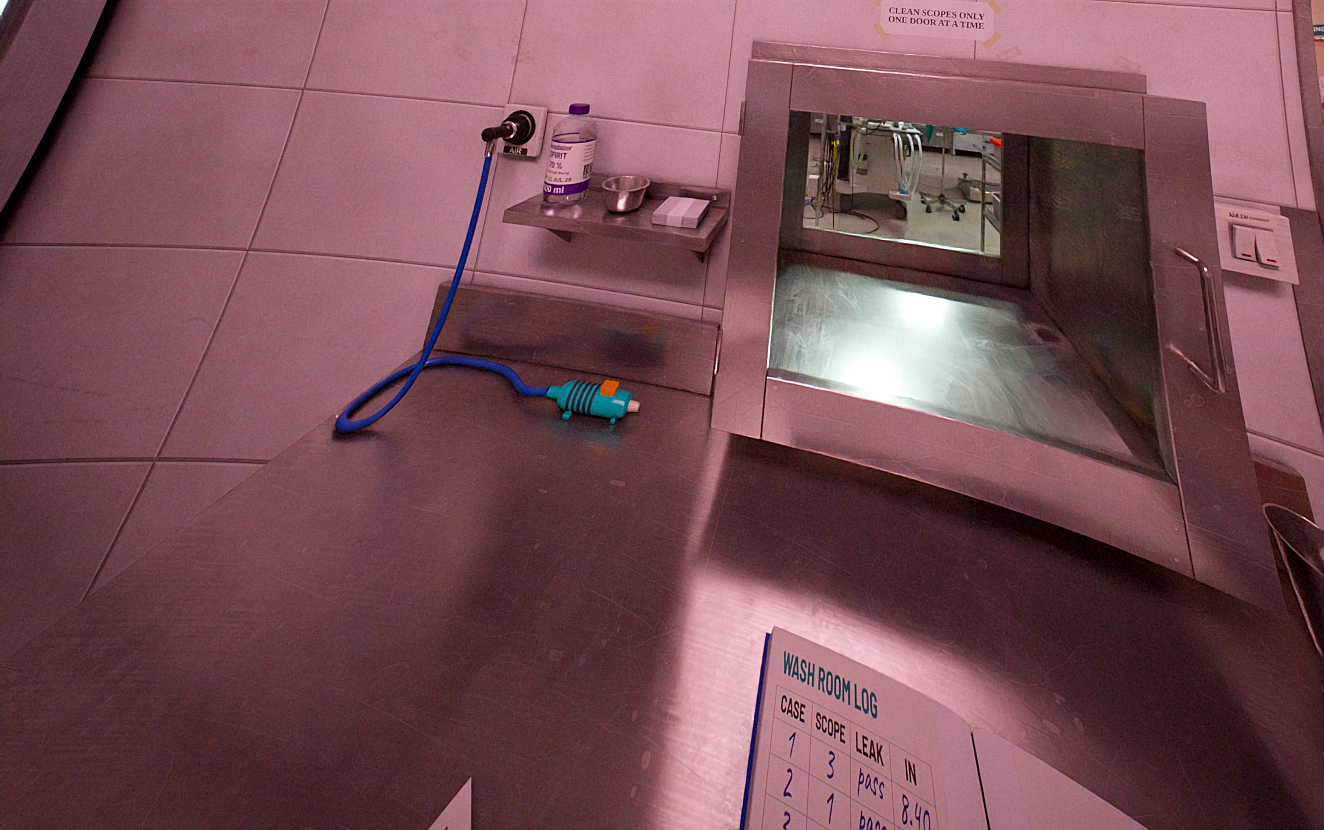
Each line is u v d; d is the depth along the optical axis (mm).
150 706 431
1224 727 452
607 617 448
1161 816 404
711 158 743
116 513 785
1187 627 505
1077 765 412
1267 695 478
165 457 789
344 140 838
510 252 765
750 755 388
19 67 858
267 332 800
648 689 412
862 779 378
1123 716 440
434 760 389
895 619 462
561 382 686
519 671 421
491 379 689
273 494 554
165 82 901
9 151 863
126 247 856
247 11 906
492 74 820
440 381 685
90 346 834
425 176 807
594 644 433
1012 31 709
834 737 391
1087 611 496
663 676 418
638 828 364
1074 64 690
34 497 805
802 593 470
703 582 472
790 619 453
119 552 776
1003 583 502
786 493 553
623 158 763
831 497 554
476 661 427
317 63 870
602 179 752
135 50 919
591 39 805
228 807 386
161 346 819
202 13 917
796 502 545
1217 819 411
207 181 859
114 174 882
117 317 837
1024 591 499
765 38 762
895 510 549
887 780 379
